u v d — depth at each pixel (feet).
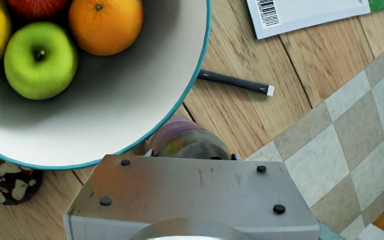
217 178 0.572
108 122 0.989
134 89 1.026
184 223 0.398
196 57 0.902
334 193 4.603
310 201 4.491
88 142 0.929
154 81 1.006
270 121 1.310
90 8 0.830
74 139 0.941
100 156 0.878
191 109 1.215
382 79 4.520
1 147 0.810
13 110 0.930
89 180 0.537
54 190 1.131
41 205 1.126
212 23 1.179
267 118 1.304
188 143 0.828
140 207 0.465
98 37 0.862
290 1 1.228
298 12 1.245
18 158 0.816
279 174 0.593
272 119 1.311
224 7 1.180
